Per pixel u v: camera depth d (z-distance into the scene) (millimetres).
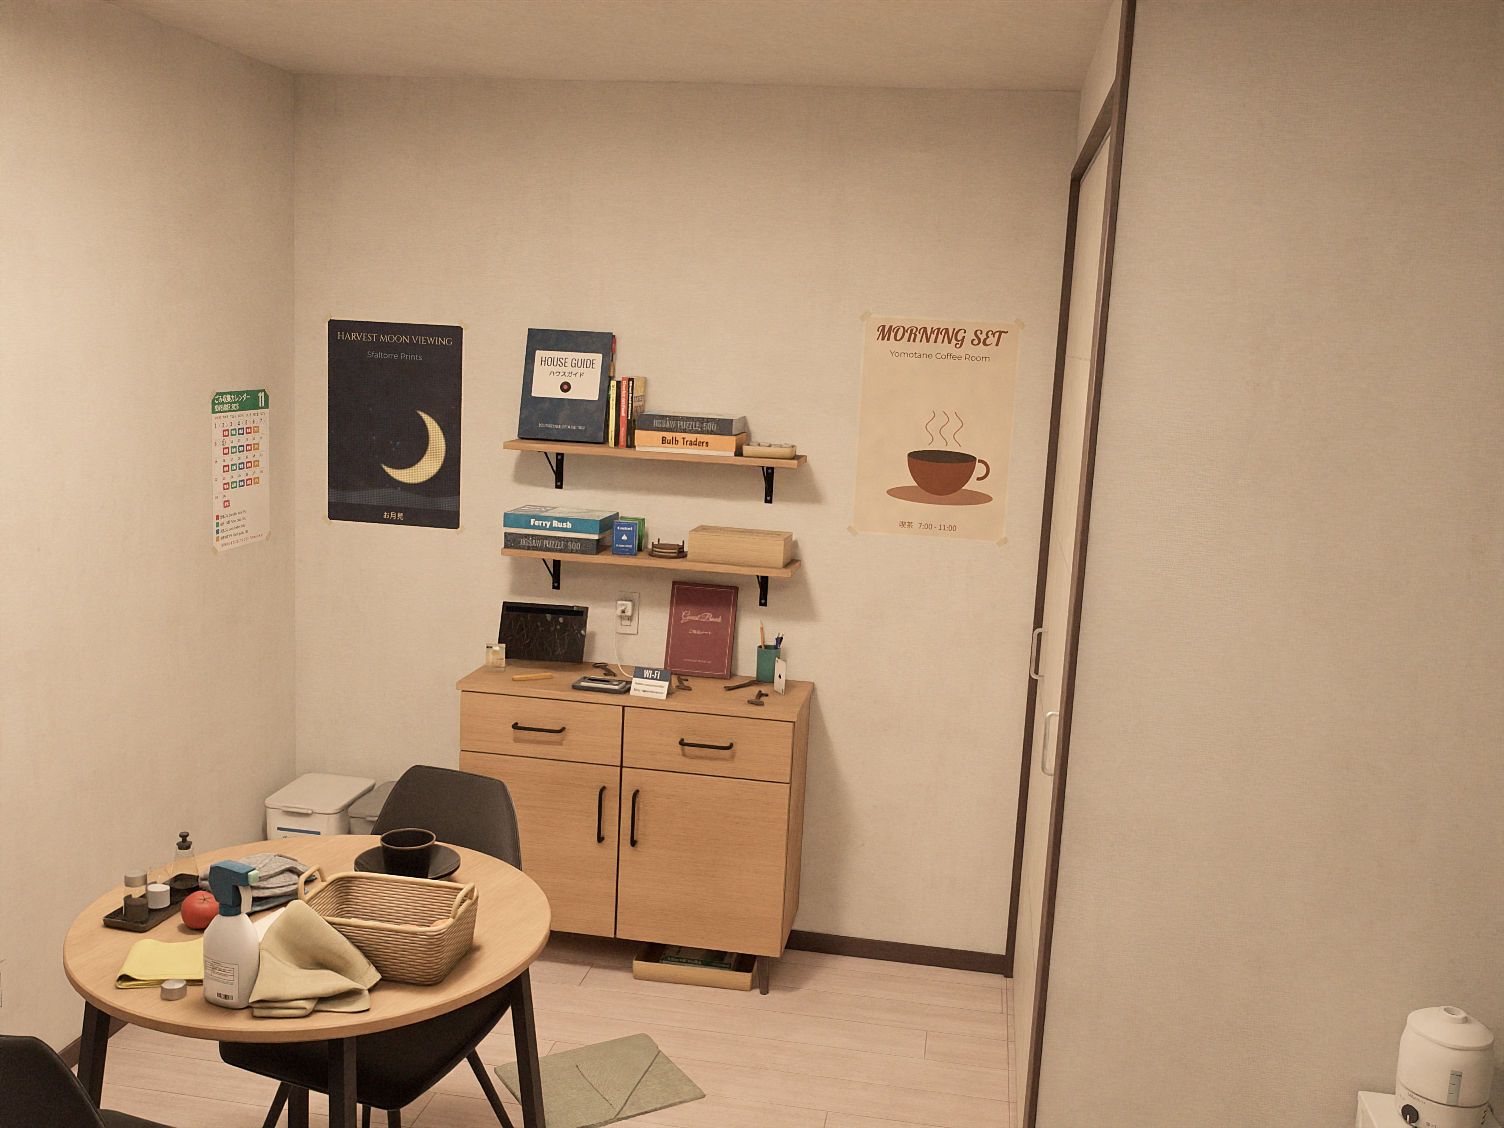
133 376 3312
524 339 3949
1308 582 2210
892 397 3803
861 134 3712
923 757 3942
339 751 4238
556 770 3747
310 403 4084
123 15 3172
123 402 3282
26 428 2957
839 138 3723
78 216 3071
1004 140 3655
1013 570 3821
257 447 3900
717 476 3917
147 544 3420
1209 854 2302
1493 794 2213
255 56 3701
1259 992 2323
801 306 3807
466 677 3803
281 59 3727
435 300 3974
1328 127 2106
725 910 3728
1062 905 2356
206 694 3738
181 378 3510
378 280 3993
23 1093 1740
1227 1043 2345
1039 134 3638
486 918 2479
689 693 3754
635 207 3841
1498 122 2067
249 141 3740
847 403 3826
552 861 3789
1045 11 2755
